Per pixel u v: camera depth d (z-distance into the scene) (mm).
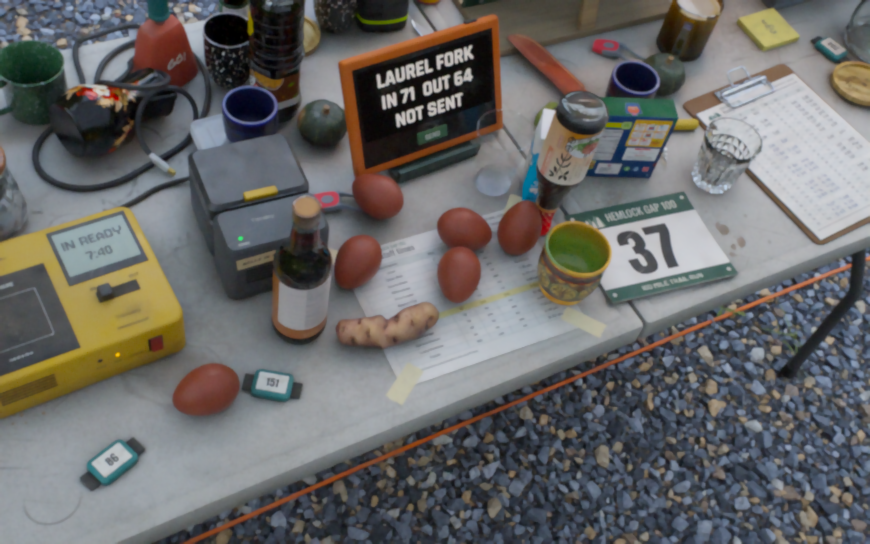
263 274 1310
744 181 1588
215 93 1545
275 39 1383
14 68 1462
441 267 1357
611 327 1393
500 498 2031
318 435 1240
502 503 2022
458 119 1513
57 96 1438
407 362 1315
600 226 1494
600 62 1704
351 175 1488
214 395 1195
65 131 1394
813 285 2464
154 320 1216
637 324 1403
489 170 1531
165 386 1251
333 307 1350
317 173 1481
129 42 1569
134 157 1452
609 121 1454
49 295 1215
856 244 1556
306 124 1480
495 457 2087
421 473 2036
